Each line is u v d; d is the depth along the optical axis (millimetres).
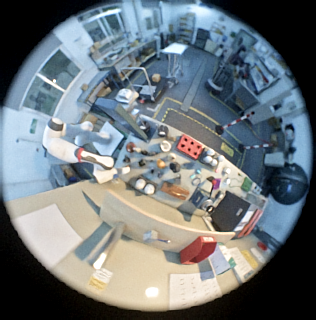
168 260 135
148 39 916
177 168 521
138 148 676
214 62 1406
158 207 566
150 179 689
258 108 656
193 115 1448
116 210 230
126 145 698
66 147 238
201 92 1445
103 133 783
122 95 254
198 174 639
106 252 78
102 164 376
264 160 997
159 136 701
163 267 98
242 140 1245
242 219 226
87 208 240
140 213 220
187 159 660
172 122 1489
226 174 595
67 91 802
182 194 602
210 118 1395
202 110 1427
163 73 1600
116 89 1249
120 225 199
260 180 1013
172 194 613
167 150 642
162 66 1627
